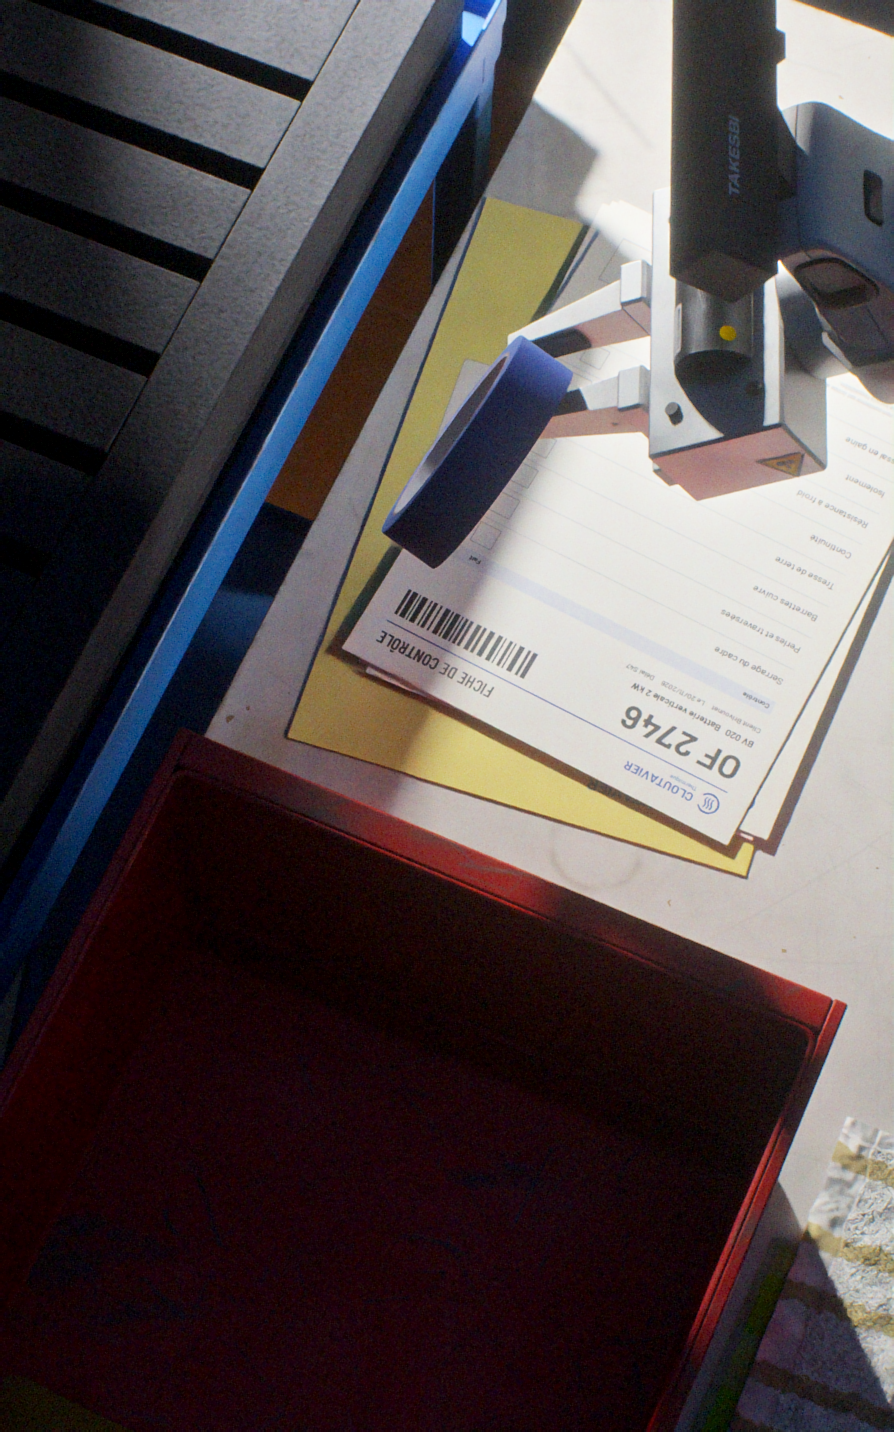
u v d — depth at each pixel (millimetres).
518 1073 1318
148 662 1320
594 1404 1258
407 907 1224
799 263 1028
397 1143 1303
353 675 1398
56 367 1320
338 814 1188
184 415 1312
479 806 1374
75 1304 1270
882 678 1405
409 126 1456
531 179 1516
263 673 1399
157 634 1350
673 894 1358
